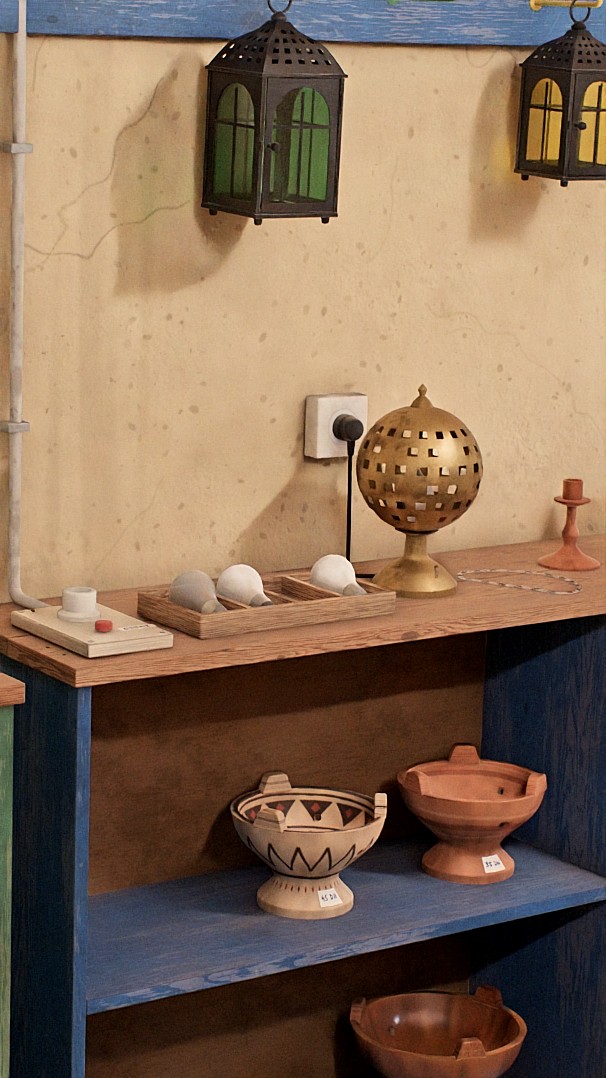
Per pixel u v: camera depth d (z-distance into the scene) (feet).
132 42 10.776
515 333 12.265
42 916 10.315
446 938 12.683
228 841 11.798
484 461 12.300
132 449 11.145
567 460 12.603
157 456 11.226
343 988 12.359
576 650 11.929
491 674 12.463
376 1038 12.190
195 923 11.110
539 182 12.179
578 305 12.460
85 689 9.940
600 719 11.833
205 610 10.518
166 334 11.138
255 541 11.612
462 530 12.300
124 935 10.938
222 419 11.387
